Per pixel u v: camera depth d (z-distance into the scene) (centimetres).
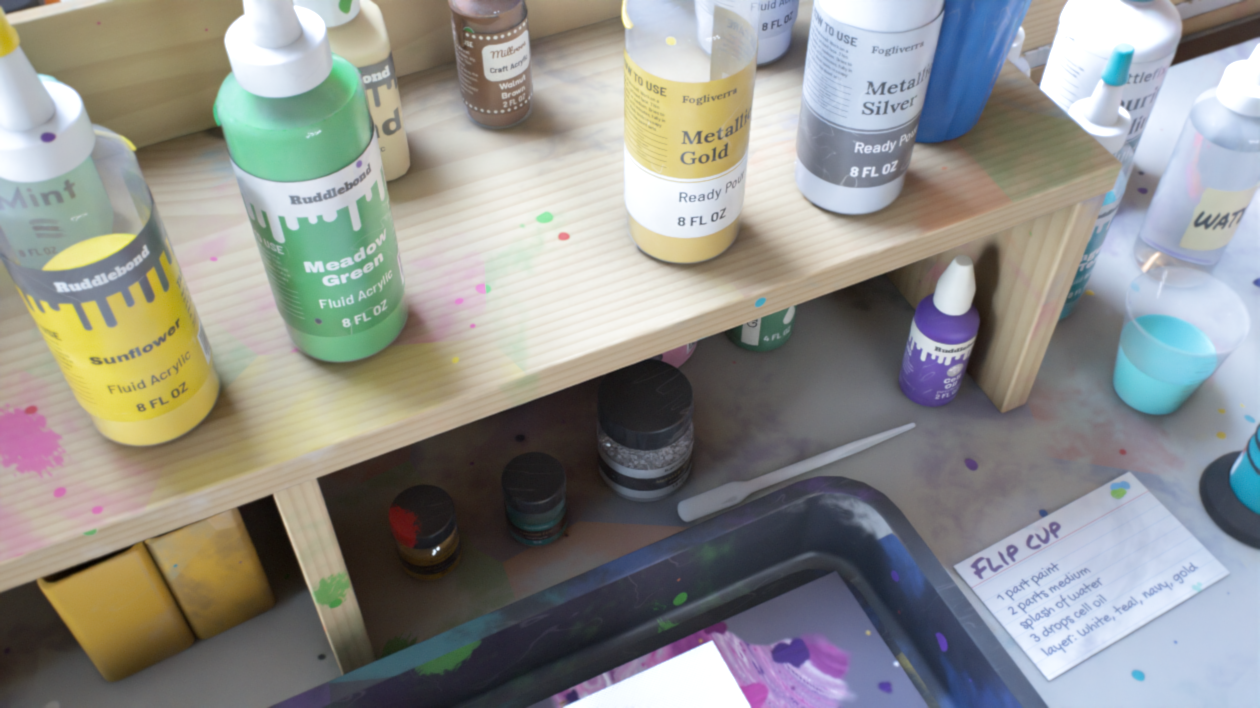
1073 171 60.0
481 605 66.2
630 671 63.2
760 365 76.9
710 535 63.0
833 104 53.5
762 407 74.8
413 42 63.3
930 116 59.6
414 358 52.3
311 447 49.3
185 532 58.1
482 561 67.9
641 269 55.7
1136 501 70.4
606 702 54.2
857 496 64.5
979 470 72.0
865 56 51.0
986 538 69.0
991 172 59.9
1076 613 65.9
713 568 64.6
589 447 72.9
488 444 73.0
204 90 60.1
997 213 58.6
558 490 65.6
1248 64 71.0
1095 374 76.6
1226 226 76.9
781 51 65.1
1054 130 62.0
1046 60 95.8
